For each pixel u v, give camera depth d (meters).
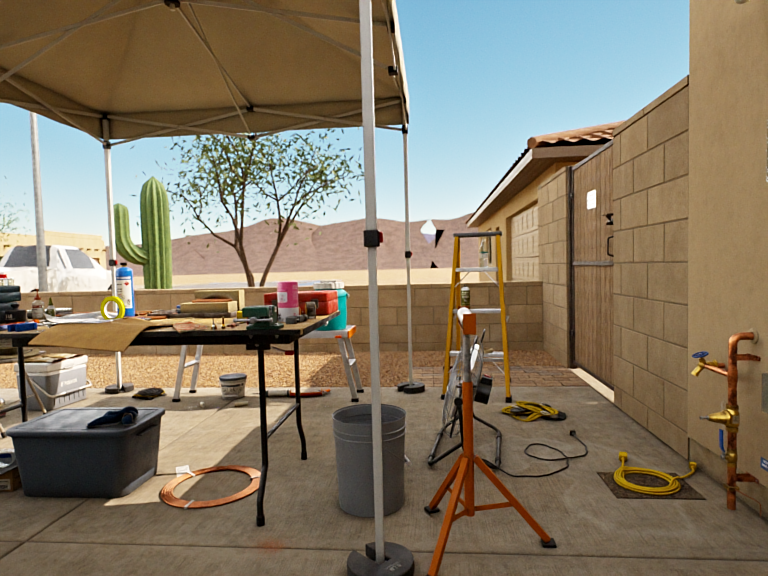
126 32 3.351
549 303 5.305
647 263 2.873
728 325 2.090
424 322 5.742
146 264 8.145
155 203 8.094
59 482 2.201
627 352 3.187
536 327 5.631
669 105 2.560
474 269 3.792
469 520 1.924
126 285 2.394
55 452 2.182
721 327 2.141
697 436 2.355
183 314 2.352
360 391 3.919
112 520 1.996
